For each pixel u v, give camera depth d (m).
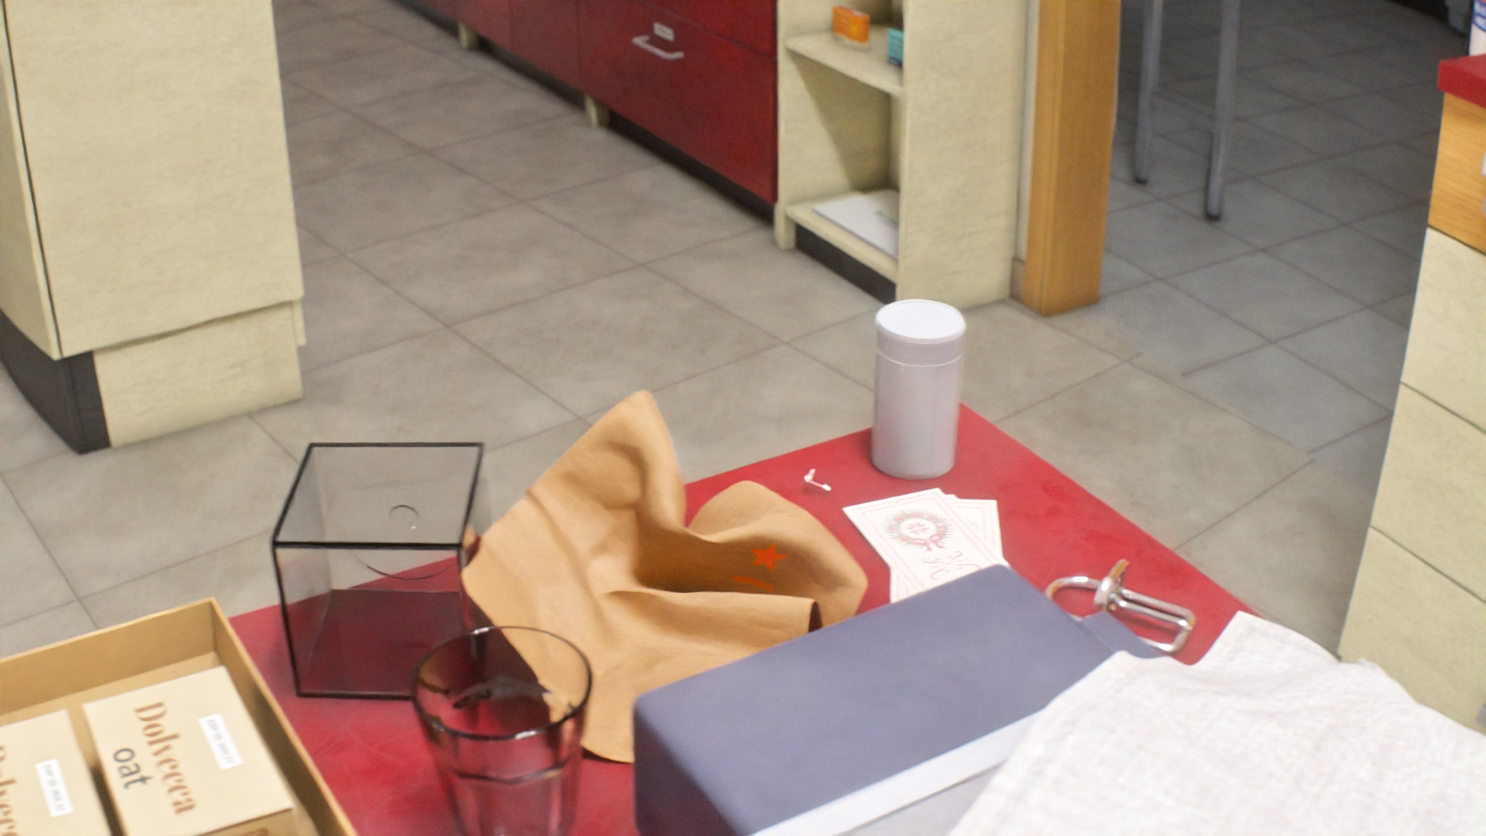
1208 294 3.072
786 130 3.207
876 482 0.782
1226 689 0.559
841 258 3.182
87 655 0.646
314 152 4.005
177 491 2.586
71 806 0.542
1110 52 2.805
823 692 0.526
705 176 3.680
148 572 2.379
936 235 2.942
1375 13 5.111
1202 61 4.506
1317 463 2.482
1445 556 1.674
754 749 0.503
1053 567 0.708
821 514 0.759
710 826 0.492
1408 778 0.488
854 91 3.241
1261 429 2.592
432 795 0.598
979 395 2.749
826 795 0.481
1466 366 1.590
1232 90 3.270
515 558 0.667
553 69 4.149
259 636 0.692
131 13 2.406
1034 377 2.797
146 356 2.682
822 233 3.175
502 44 4.423
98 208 2.515
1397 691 0.558
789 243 3.327
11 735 0.577
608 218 3.520
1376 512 1.774
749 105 3.290
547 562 0.673
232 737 0.576
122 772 0.559
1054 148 2.848
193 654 0.669
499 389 2.847
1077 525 0.737
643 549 0.699
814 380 2.825
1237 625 0.656
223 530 2.477
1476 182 1.516
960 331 0.751
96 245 2.539
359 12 5.232
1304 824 0.453
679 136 3.608
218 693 0.600
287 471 2.629
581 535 0.716
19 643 2.221
